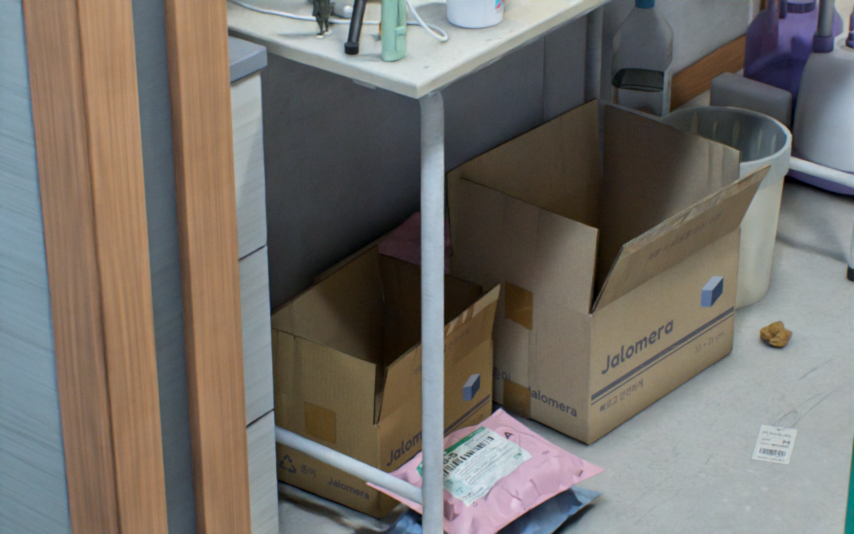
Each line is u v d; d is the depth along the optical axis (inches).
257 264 97.77
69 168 68.31
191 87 70.72
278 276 127.73
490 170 122.92
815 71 144.74
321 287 117.29
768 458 119.21
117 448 73.00
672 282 121.42
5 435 76.75
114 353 71.49
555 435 121.27
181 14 69.34
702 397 124.69
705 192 125.71
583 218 130.61
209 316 74.84
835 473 117.97
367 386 110.89
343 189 130.30
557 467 110.96
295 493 116.41
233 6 97.63
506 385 122.68
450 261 122.21
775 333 129.18
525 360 121.00
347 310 119.67
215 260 74.23
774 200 131.22
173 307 73.85
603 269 133.26
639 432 121.52
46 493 76.54
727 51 162.54
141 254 71.13
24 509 77.76
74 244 69.59
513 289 119.60
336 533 113.25
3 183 71.40
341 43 93.95
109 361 71.42
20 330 73.87
